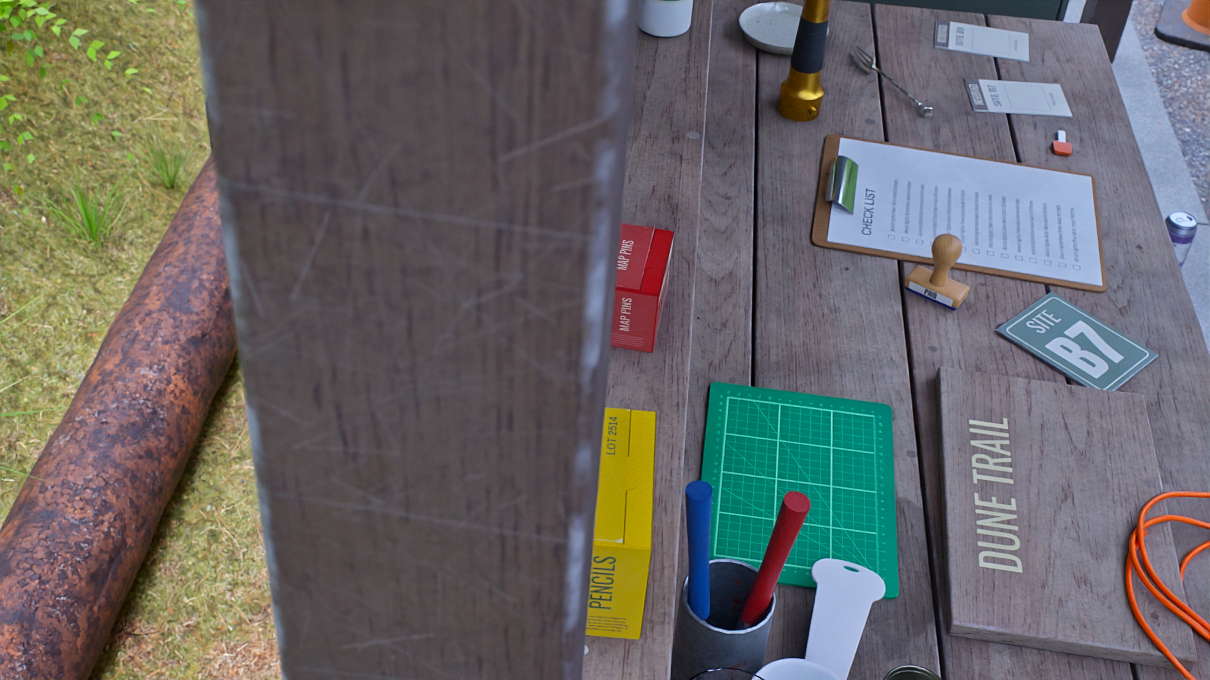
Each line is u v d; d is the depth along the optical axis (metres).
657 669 0.781
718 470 1.348
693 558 1.083
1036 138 1.813
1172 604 1.229
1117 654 1.207
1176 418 1.441
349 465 0.383
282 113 0.315
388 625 0.425
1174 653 1.200
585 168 0.317
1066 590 1.244
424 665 0.435
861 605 1.209
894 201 1.686
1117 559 1.274
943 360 1.488
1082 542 1.287
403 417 0.370
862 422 1.407
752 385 1.476
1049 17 2.198
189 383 2.411
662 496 0.875
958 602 1.228
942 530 1.312
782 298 1.549
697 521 1.053
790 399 1.426
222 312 2.551
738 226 1.641
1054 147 1.789
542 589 0.408
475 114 0.311
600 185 0.320
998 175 1.739
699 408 1.414
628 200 1.101
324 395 0.368
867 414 1.416
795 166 1.737
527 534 0.394
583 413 0.364
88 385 2.358
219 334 2.521
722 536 1.288
